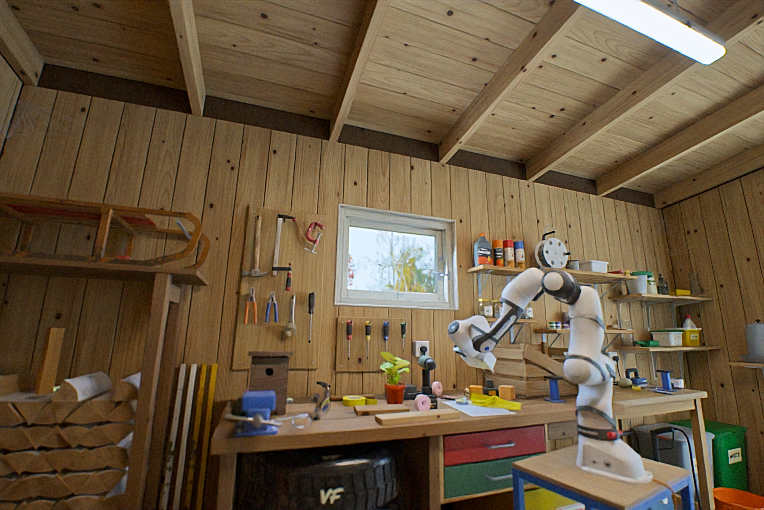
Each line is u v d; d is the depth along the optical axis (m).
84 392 1.210
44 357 1.259
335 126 1.954
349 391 1.811
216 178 1.801
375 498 1.155
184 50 1.454
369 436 1.172
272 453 1.191
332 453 1.288
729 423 2.477
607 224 2.780
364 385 1.844
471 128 1.992
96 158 1.625
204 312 1.653
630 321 2.644
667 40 1.193
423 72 1.781
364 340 1.878
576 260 2.357
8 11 1.362
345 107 1.812
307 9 1.446
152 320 1.260
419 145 2.300
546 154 2.404
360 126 2.176
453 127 2.175
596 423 1.145
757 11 1.335
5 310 1.390
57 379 1.406
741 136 2.299
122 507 1.136
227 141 1.861
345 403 1.529
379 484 1.175
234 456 1.049
